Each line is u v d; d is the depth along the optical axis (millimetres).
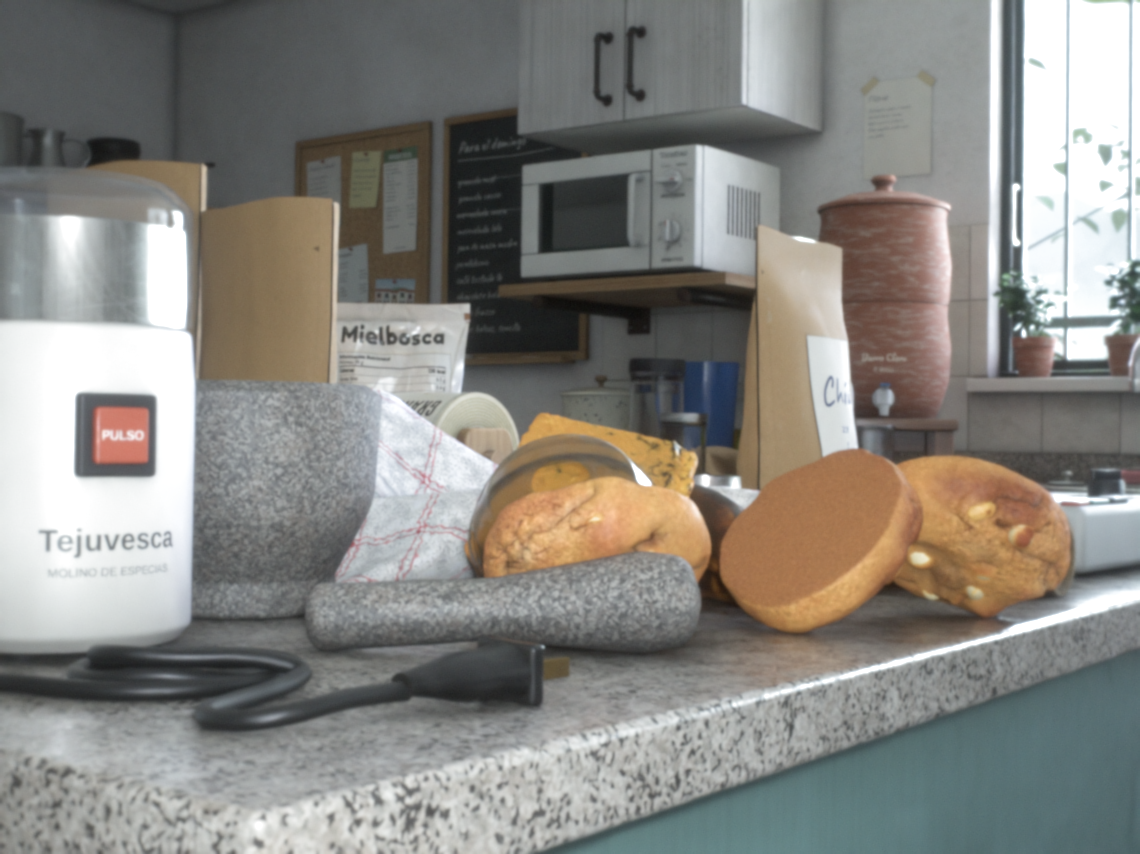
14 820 385
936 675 611
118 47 4373
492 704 469
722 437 3099
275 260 1031
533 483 774
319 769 375
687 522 601
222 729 417
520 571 607
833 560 639
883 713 573
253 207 1042
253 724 413
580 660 564
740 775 490
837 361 1142
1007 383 2922
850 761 639
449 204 3842
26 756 386
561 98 3224
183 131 4508
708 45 3002
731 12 2970
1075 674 859
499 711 458
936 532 678
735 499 836
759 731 500
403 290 3934
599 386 3346
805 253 1158
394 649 585
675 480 766
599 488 592
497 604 571
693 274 2952
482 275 3772
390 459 865
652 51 3083
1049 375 2922
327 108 4134
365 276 4018
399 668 538
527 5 3284
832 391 1127
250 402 648
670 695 490
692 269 2999
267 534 659
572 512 593
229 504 649
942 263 2717
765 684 514
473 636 574
